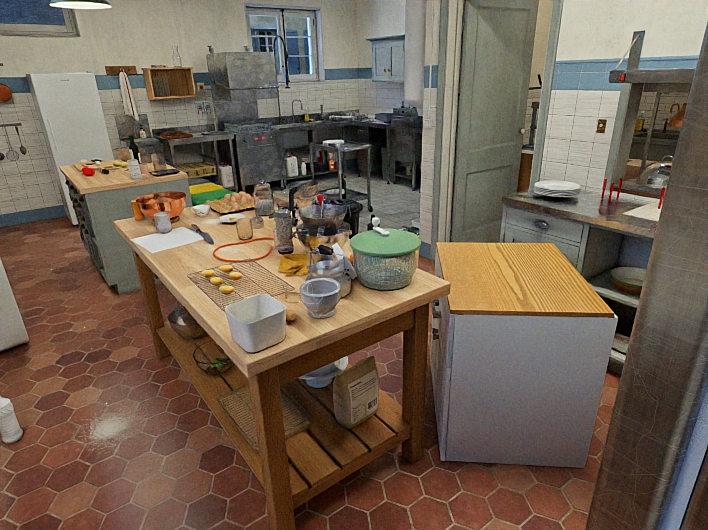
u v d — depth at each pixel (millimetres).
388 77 7025
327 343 1486
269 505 1695
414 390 1950
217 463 2152
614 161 2801
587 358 1846
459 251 2380
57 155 5231
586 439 2002
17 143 5522
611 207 2627
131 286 3869
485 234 4496
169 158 6585
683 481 345
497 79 3940
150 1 5894
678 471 344
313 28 7441
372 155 7396
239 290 1720
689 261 294
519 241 2932
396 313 1643
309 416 2103
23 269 4404
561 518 1848
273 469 1595
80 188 3453
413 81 4090
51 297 3827
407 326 1811
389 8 7056
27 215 5793
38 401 2605
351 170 8256
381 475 2061
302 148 7802
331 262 1741
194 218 2662
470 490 1977
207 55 6372
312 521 1863
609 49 2676
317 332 1469
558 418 1972
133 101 6044
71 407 2550
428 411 2433
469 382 1940
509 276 2084
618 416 361
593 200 2769
